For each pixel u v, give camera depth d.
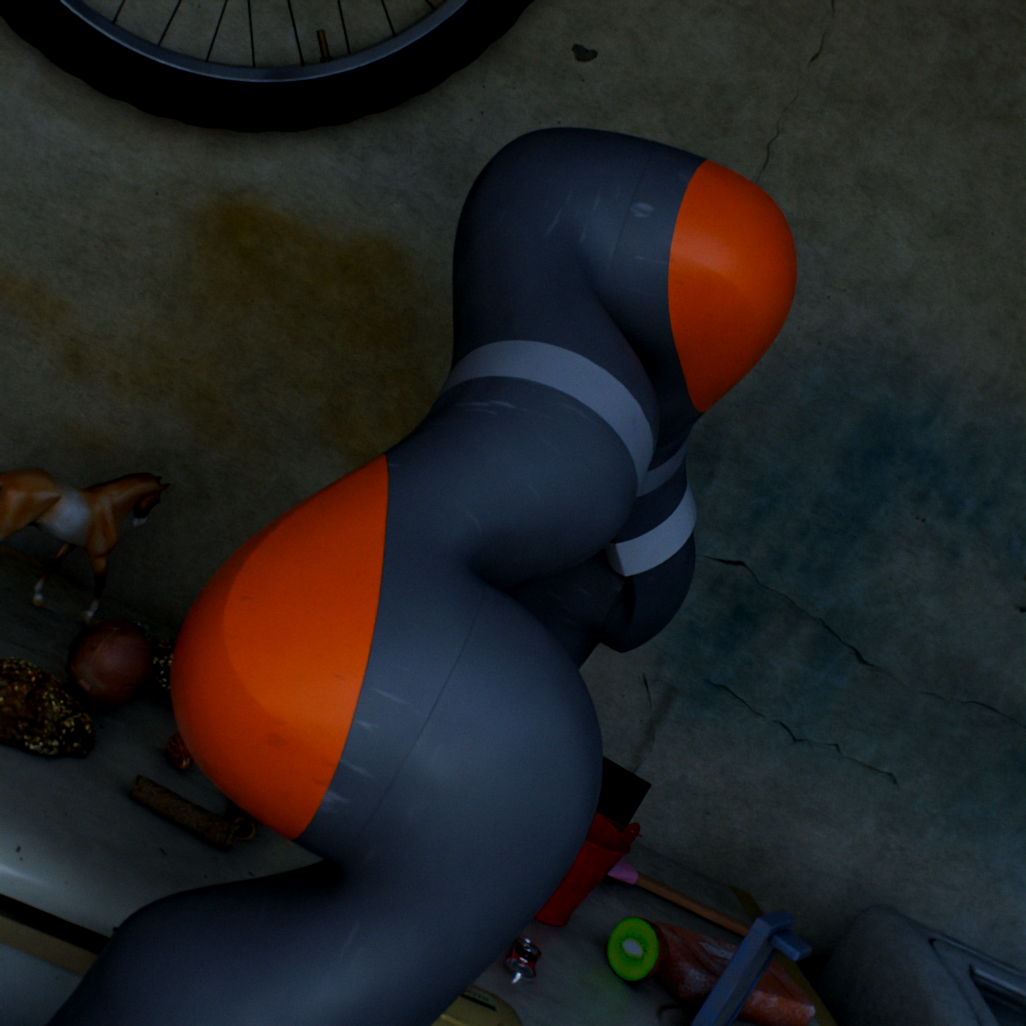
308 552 1.019
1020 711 2.338
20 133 1.954
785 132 2.093
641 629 1.604
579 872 1.745
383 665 0.981
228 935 1.041
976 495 2.250
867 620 2.269
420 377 2.096
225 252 2.023
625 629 1.601
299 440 2.091
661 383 1.347
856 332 2.169
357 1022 1.018
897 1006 2.010
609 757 2.259
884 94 2.101
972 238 2.163
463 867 0.999
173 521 2.091
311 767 0.982
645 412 1.177
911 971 2.019
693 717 2.264
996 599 2.291
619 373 1.167
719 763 2.286
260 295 2.041
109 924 1.382
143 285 2.017
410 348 2.085
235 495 2.095
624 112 2.056
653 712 2.253
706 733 2.272
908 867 2.370
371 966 1.015
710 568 2.216
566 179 1.268
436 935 1.012
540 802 1.002
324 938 1.023
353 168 2.022
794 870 2.343
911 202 2.139
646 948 1.725
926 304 2.175
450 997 1.044
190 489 2.085
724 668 2.254
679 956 1.773
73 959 1.388
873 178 2.124
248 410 2.072
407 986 1.019
